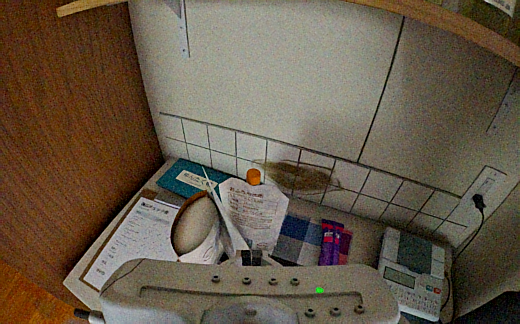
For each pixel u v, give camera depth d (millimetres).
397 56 334
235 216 467
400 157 453
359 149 485
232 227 272
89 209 535
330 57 386
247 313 116
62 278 473
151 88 601
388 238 497
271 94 485
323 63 399
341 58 379
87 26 374
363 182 525
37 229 392
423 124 387
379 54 346
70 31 343
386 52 338
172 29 459
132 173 664
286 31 384
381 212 561
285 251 532
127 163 633
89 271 461
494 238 382
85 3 235
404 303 383
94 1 230
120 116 558
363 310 116
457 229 486
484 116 314
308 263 510
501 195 379
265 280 156
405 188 485
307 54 399
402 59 333
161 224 570
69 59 369
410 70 338
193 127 626
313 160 544
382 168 490
